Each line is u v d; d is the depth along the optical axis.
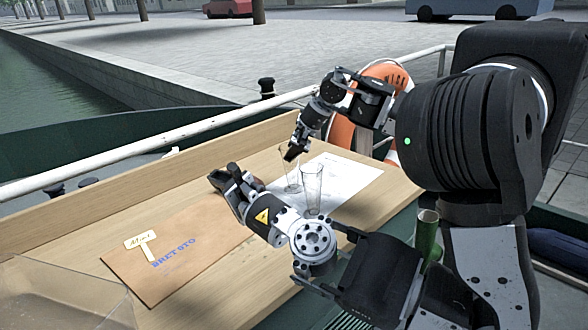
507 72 0.246
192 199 0.846
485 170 0.248
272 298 0.559
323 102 0.739
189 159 0.905
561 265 1.637
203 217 0.767
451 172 0.268
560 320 1.379
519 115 0.239
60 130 2.888
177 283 0.595
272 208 0.421
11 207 2.496
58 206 0.721
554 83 0.310
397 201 0.777
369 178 0.876
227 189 0.428
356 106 0.681
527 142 0.254
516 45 0.323
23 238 0.694
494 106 0.234
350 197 0.805
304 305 0.660
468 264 0.298
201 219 0.761
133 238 0.713
